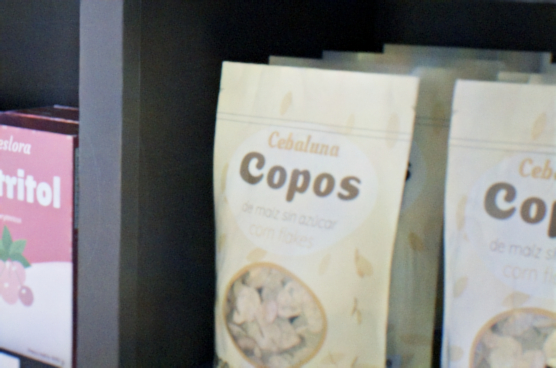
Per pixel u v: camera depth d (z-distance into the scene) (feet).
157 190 2.839
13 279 3.095
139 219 2.791
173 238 2.895
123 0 2.666
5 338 3.124
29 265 3.052
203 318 3.006
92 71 2.728
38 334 3.035
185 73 2.907
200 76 2.954
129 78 2.689
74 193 2.948
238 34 3.074
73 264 2.953
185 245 2.933
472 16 3.421
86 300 2.754
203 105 2.968
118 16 2.673
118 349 2.694
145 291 2.818
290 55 3.271
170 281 2.892
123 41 2.670
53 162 2.983
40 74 4.613
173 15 2.864
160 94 2.835
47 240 3.004
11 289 3.102
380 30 3.632
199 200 2.970
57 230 2.978
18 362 2.989
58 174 2.972
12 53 4.714
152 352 2.849
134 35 2.698
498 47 3.365
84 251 2.755
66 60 4.520
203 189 2.982
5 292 3.118
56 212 2.979
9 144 3.093
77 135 2.952
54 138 2.979
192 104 2.933
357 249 2.470
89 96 2.736
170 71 2.862
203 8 2.955
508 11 3.342
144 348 2.824
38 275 3.030
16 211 3.081
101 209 2.718
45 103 4.598
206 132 2.982
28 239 3.052
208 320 3.023
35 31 4.627
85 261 2.754
